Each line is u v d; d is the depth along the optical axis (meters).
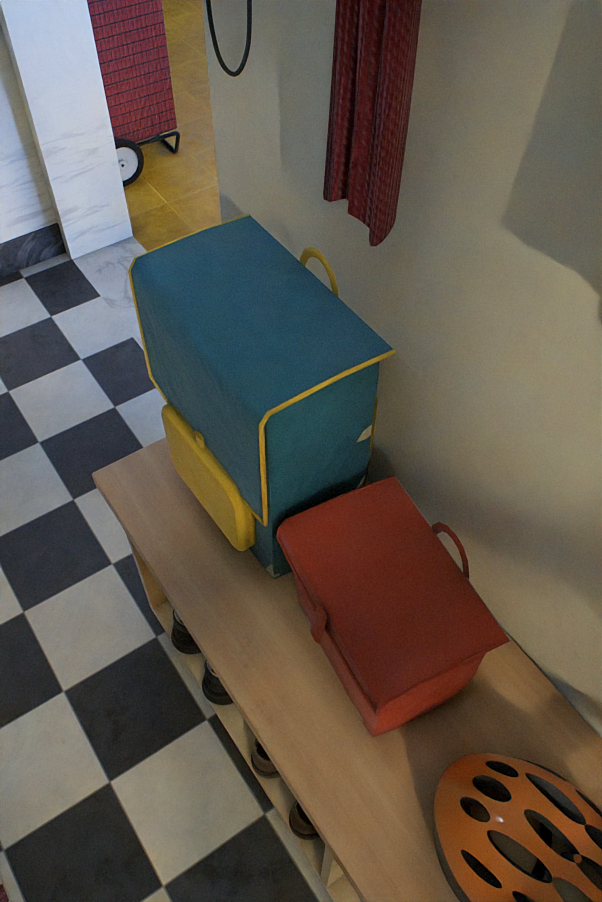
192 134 2.679
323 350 0.791
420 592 0.832
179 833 1.301
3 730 1.406
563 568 0.849
